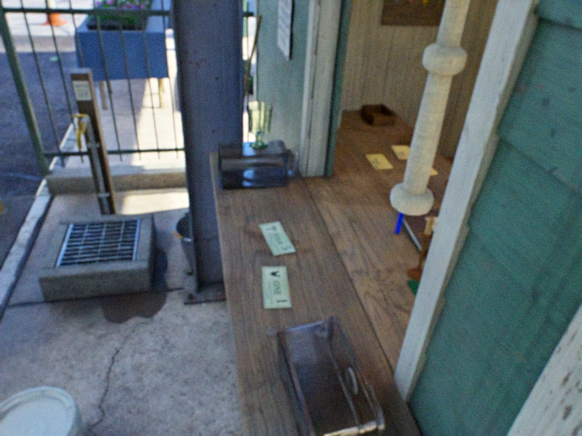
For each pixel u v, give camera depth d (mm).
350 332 1078
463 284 705
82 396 1901
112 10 2705
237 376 961
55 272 2279
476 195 653
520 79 553
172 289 2470
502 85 565
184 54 1799
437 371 800
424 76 2969
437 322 798
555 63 501
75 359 2053
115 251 2475
